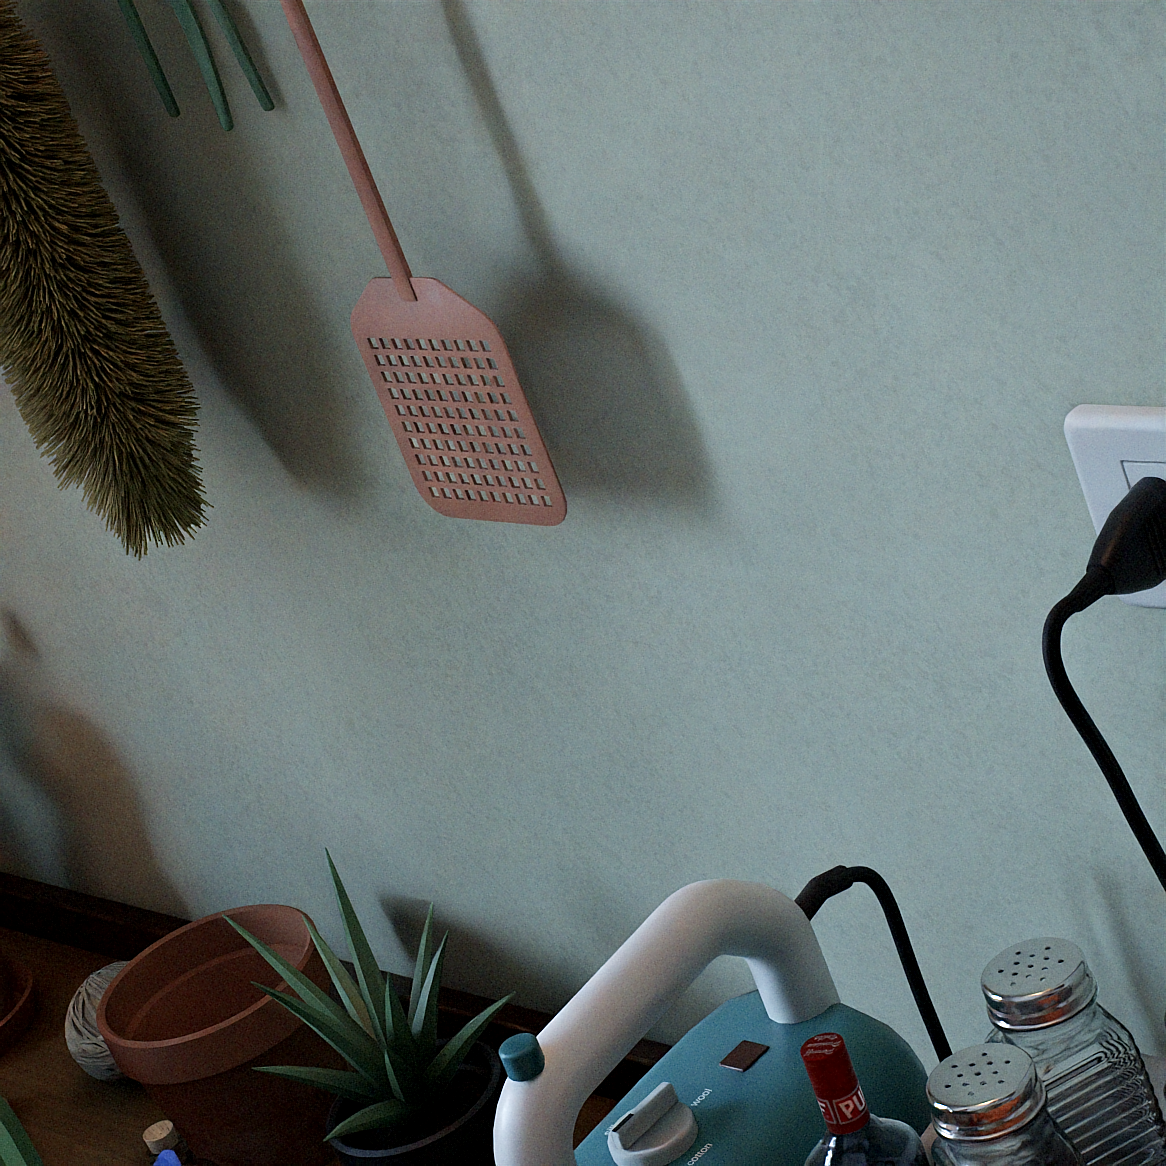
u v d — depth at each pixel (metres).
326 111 1.254
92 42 1.422
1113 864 1.233
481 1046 1.527
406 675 1.522
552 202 1.256
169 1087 1.569
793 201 1.160
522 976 1.598
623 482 1.321
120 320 1.439
